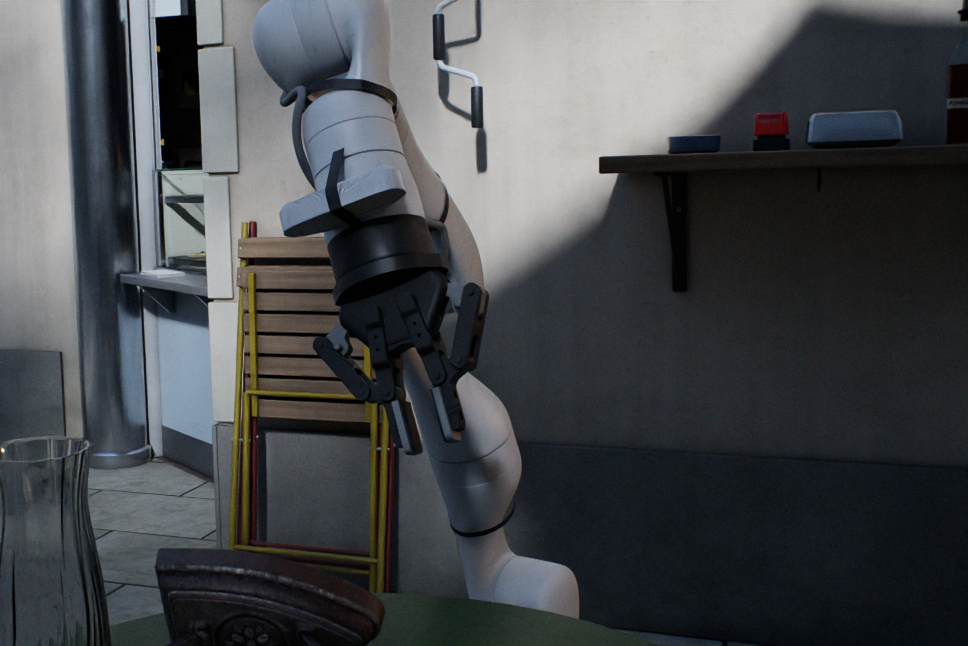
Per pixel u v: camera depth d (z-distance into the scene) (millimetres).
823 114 2404
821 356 2638
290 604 839
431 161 2928
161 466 4578
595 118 2770
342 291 874
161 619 1023
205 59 3117
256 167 3106
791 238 2637
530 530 2910
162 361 4668
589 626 978
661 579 2803
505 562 1363
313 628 837
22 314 4700
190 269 4462
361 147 885
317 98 969
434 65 2901
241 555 857
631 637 953
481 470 1241
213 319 3184
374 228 864
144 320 4657
